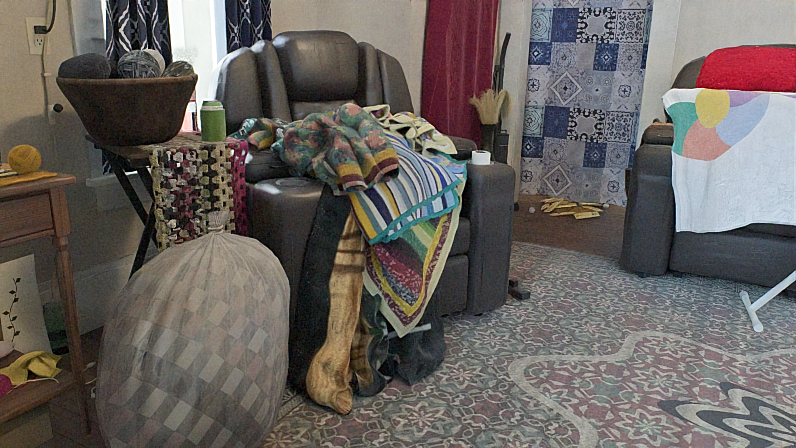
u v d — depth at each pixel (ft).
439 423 5.838
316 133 6.514
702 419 5.987
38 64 6.568
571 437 5.669
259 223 6.367
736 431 5.806
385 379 6.312
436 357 6.825
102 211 7.460
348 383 6.269
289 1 9.940
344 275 6.374
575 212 13.389
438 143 7.891
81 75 5.626
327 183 6.301
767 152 7.367
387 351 6.641
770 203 7.492
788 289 8.630
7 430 5.113
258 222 6.394
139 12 7.026
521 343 7.458
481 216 7.486
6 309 6.199
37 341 6.530
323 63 8.057
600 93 13.150
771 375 6.833
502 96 11.667
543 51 13.571
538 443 5.573
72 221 7.194
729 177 7.567
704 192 7.860
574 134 13.648
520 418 5.945
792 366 7.039
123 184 7.074
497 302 8.021
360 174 6.357
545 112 13.950
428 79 10.307
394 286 6.567
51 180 4.822
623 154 13.379
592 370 6.864
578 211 13.439
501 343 7.447
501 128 13.623
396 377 6.631
